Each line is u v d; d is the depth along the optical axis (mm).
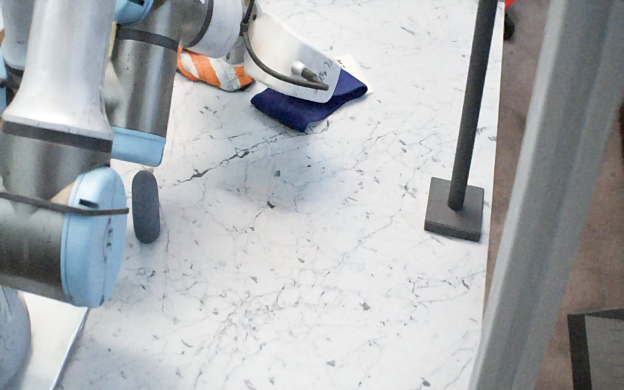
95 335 758
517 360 403
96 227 582
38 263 576
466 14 1113
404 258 832
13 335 703
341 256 831
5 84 742
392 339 768
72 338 743
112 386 723
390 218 867
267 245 837
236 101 978
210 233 845
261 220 859
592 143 316
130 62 736
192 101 976
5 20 709
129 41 738
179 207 866
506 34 2655
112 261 624
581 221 339
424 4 1123
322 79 828
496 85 1016
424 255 836
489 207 882
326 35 1068
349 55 1040
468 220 851
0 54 759
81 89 594
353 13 1102
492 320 385
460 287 810
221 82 987
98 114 605
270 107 953
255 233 847
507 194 2218
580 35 292
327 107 973
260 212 866
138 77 736
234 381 733
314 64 815
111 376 730
